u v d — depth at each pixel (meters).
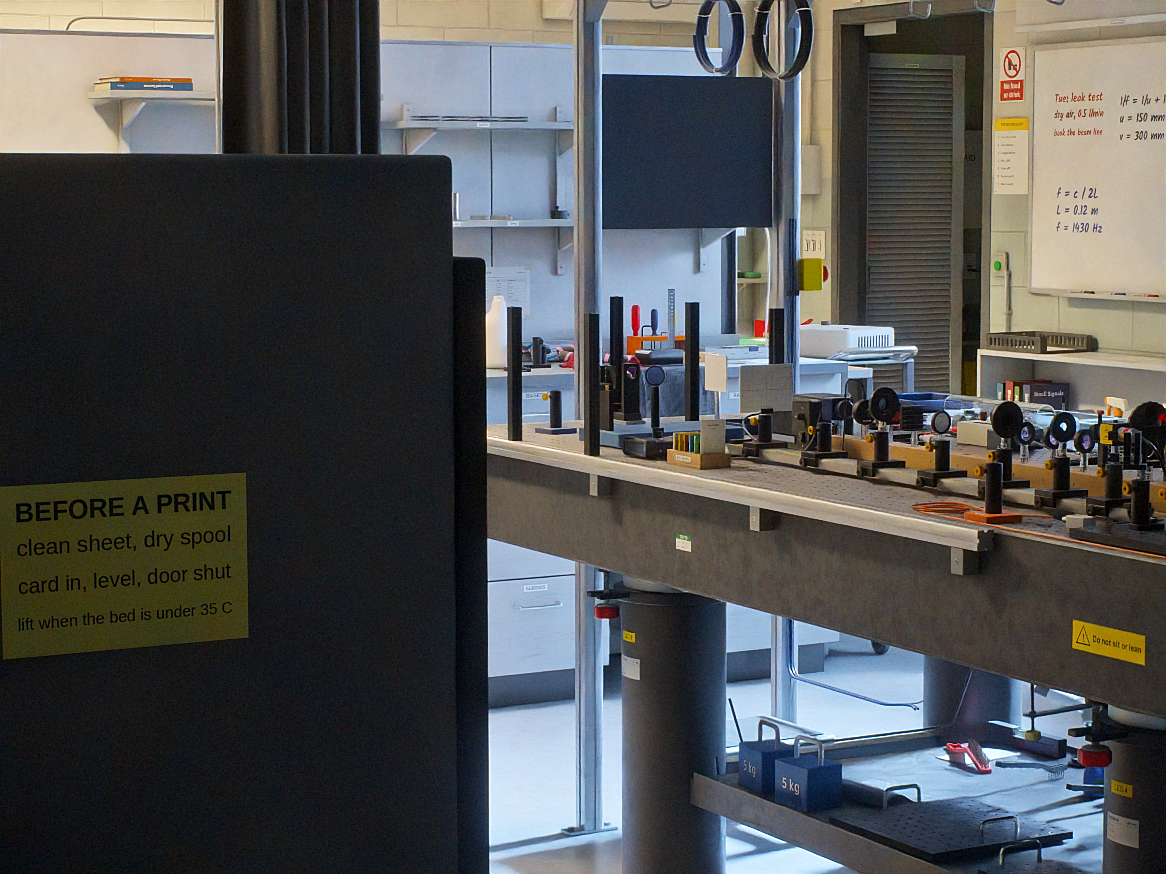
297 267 0.773
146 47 6.795
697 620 4.898
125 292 0.748
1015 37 9.489
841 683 7.229
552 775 6.106
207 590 0.768
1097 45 9.052
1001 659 3.694
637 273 7.563
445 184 0.794
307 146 5.293
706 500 4.398
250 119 5.337
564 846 5.448
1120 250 9.003
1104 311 9.122
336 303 0.780
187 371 0.759
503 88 7.304
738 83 5.627
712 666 4.927
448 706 0.810
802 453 4.427
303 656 0.785
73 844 0.755
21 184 0.731
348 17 5.318
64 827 0.753
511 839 5.508
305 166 0.772
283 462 0.776
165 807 0.768
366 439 0.789
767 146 5.676
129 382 0.751
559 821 5.663
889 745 5.233
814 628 7.281
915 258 10.969
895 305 10.944
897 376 10.986
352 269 0.782
